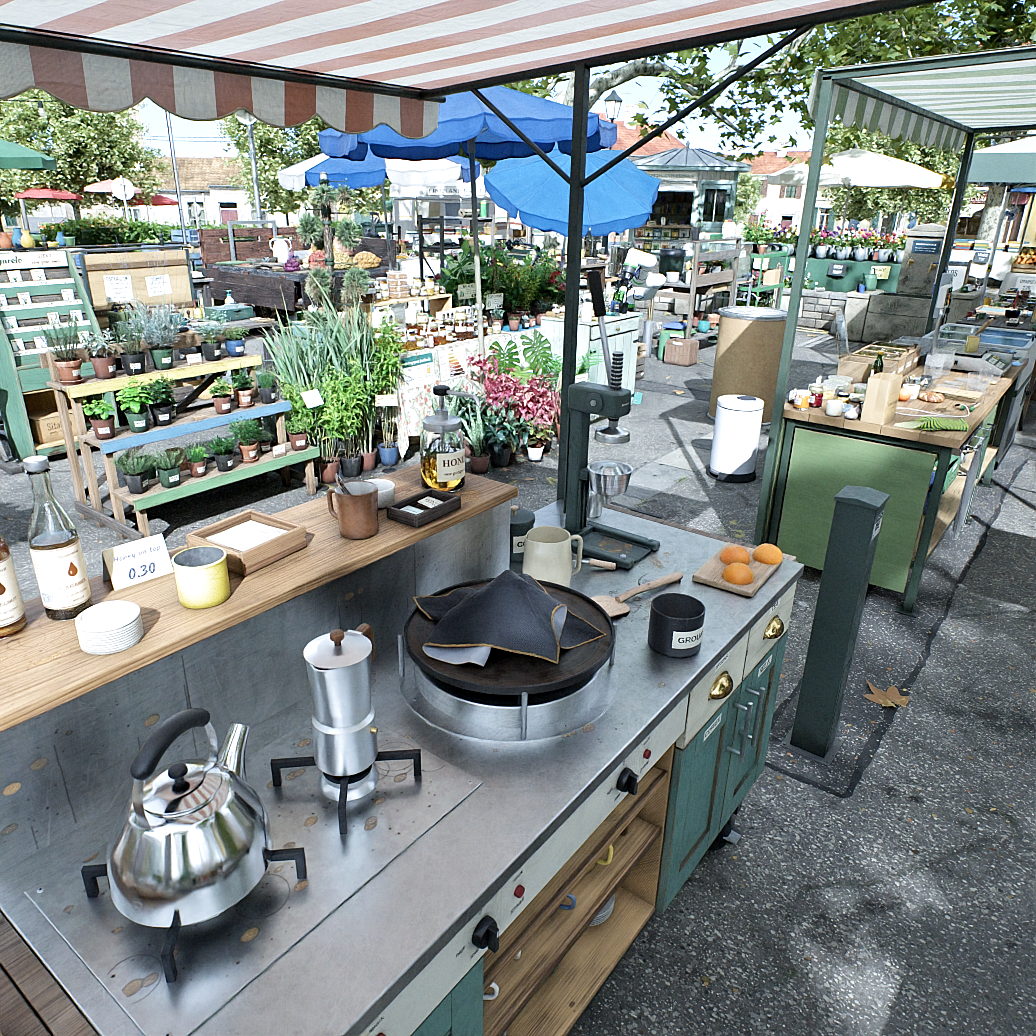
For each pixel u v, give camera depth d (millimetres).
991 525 4629
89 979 919
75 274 5333
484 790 1220
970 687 3088
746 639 1782
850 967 1956
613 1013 1836
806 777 2593
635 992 1885
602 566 1934
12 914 999
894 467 3462
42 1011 883
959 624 3545
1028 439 6311
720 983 1910
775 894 2157
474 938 1071
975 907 2129
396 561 1542
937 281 5921
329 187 4924
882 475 3504
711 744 1796
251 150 12467
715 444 5253
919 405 3785
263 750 1292
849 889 2177
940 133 5023
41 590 1192
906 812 2454
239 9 1382
